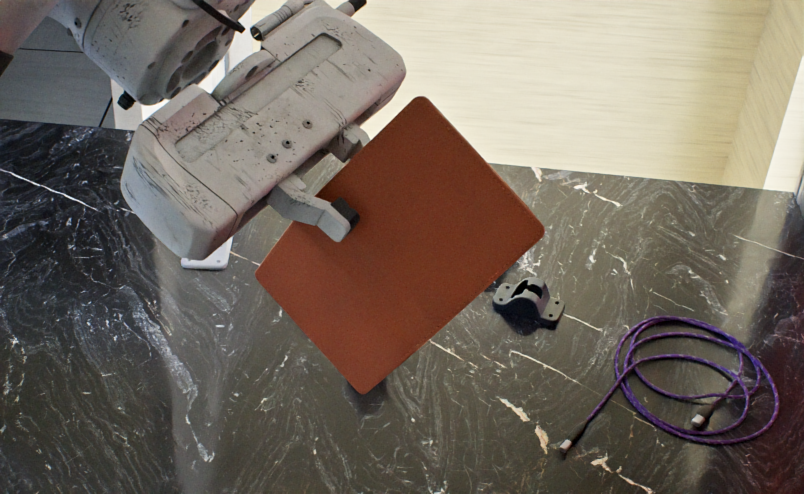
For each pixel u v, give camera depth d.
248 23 2.400
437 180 0.671
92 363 1.135
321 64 0.706
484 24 2.403
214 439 1.068
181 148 0.642
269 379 1.133
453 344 1.189
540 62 2.455
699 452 1.091
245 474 1.038
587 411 1.125
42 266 1.246
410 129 0.670
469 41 2.429
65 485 1.014
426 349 1.180
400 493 1.032
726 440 1.100
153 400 1.102
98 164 1.401
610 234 1.352
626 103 2.512
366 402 1.117
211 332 1.181
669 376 1.170
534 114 2.536
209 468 1.041
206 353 1.156
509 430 1.099
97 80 3.237
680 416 1.127
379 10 2.389
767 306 1.266
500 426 1.103
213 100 0.661
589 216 1.377
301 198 0.662
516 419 1.111
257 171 0.650
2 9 0.592
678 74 2.463
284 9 0.735
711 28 2.392
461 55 2.450
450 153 0.667
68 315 1.187
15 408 1.082
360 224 0.686
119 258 1.264
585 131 2.560
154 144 0.626
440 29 2.413
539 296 1.250
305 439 1.075
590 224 1.365
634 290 1.274
